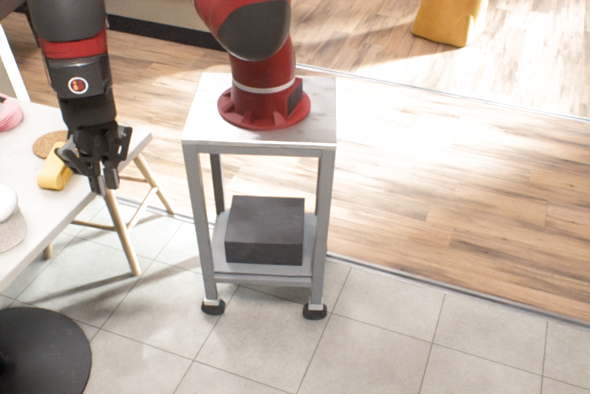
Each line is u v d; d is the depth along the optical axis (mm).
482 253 1948
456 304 1787
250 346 1666
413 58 2947
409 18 3295
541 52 3011
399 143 2405
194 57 2927
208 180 2213
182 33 2989
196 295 1801
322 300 1681
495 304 1786
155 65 2862
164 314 1746
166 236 1989
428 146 2391
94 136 835
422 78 2800
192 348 1659
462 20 2944
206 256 1528
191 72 2816
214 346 1664
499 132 2472
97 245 1954
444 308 1775
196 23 2919
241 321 1730
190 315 1744
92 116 810
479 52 3003
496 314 1761
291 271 1601
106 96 816
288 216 1625
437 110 2593
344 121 2519
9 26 3159
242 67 1200
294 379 1589
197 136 1241
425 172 2265
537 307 1782
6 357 1597
